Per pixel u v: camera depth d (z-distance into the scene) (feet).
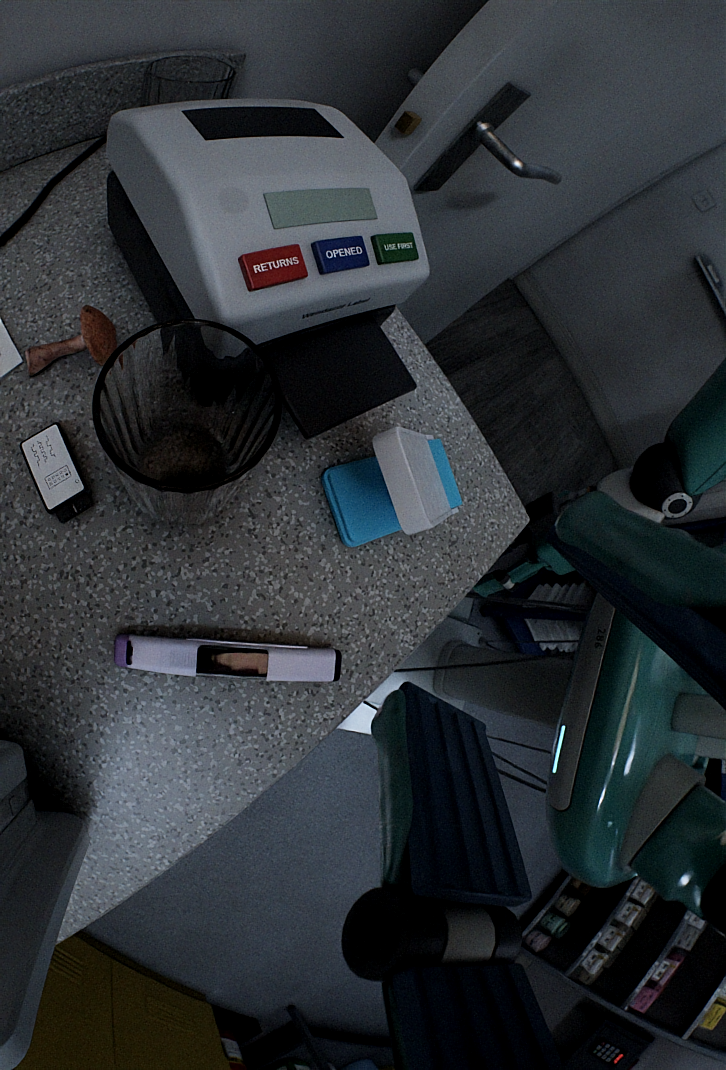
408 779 0.182
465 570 0.948
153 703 0.605
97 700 0.559
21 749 0.432
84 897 0.453
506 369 5.624
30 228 0.517
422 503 0.589
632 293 4.768
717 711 1.005
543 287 5.904
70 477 0.542
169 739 0.608
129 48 0.347
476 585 1.447
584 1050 1.803
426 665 3.497
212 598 0.679
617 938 3.354
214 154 0.345
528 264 5.686
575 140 0.900
